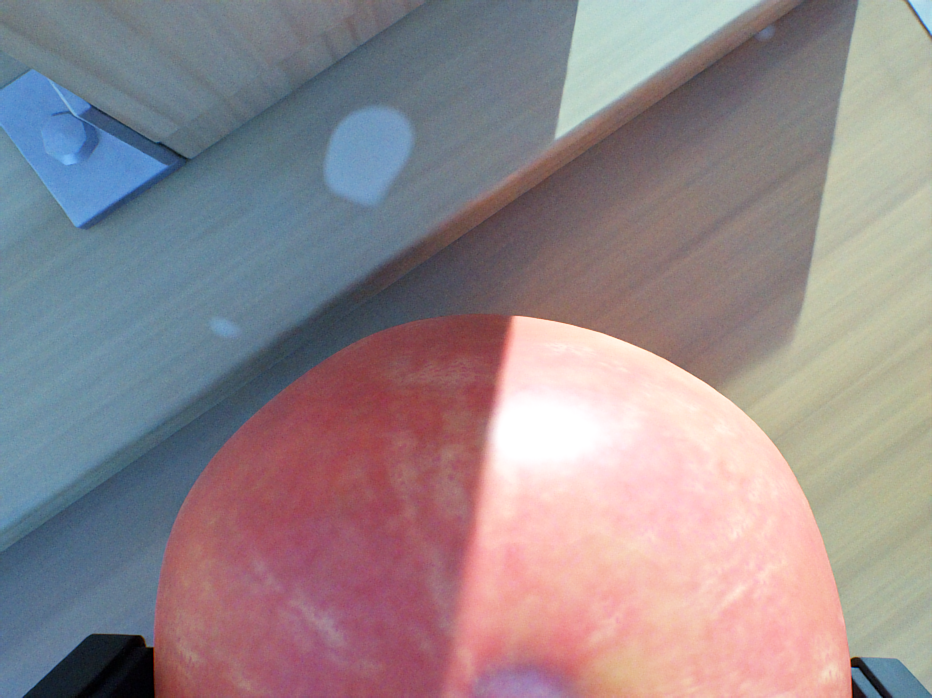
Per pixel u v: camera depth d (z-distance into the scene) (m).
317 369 0.104
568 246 0.152
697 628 0.082
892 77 0.155
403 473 0.082
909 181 0.156
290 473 0.086
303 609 0.080
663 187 0.153
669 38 0.134
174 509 0.148
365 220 0.131
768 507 0.091
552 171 0.147
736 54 0.153
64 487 0.130
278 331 0.131
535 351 0.095
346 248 0.131
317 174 0.130
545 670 0.079
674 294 0.153
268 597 0.081
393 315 0.150
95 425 0.129
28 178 0.127
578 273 0.152
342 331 0.149
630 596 0.081
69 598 0.147
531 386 0.089
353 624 0.078
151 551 0.147
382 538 0.080
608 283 0.152
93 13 0.084
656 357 0.107
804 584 0.091
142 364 0.129
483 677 0.079
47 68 0.088
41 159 0.124
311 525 0.082
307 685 0.078
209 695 0.082
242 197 0.129
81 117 0.100
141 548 0.147
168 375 0.129
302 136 0.130
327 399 0.092
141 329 0.129
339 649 0.078
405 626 0.078
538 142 0.133
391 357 0.096
